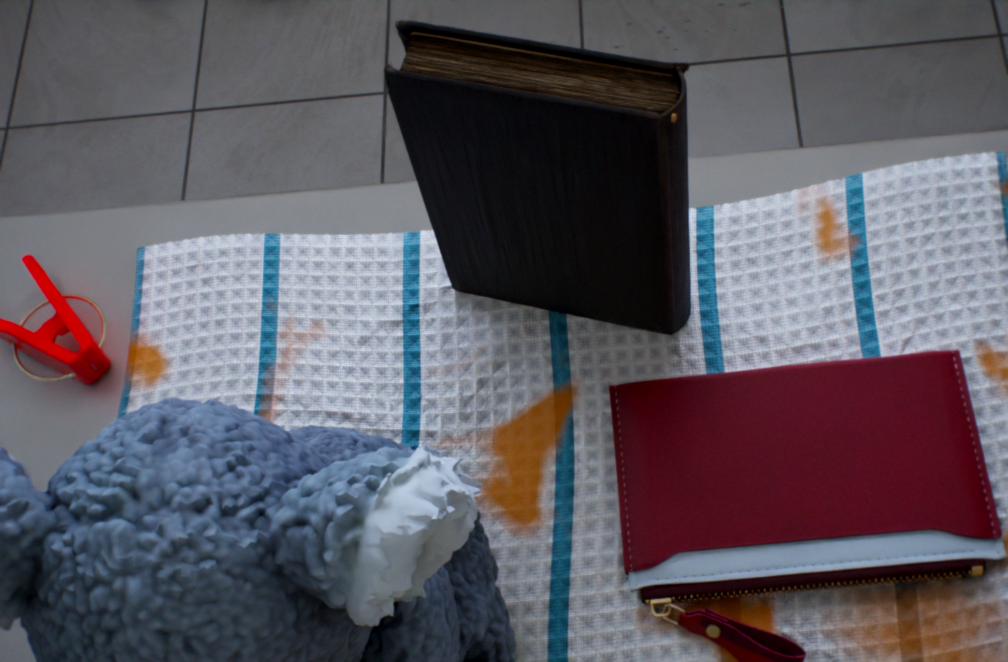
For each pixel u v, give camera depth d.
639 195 0.449
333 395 0.538
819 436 0.495
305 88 1.729
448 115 0.441
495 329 0.541
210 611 0.313
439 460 0.321
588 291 0.517
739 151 1.599
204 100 1.742
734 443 0.498
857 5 1.676
